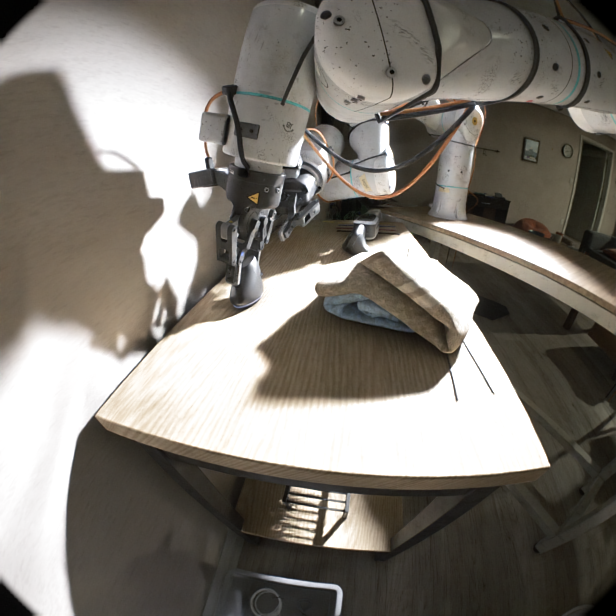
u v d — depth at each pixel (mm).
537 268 478
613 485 513
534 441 174
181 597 308
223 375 268
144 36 199
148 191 298
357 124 542
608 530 369
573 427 820
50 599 77
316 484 236
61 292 193
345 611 442
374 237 676
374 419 216
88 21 112
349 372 268
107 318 254
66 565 130
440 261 2574
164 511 329
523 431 185
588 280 411
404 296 296
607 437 710
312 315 367
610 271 469
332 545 462
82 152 187
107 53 163
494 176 3396
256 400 239
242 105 227
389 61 120
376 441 197
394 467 177
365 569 547
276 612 434
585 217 3572
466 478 162
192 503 413
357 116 236
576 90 115
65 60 119
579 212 3735
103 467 231
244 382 259
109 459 242
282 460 186
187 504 396
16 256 141
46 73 107
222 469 255
